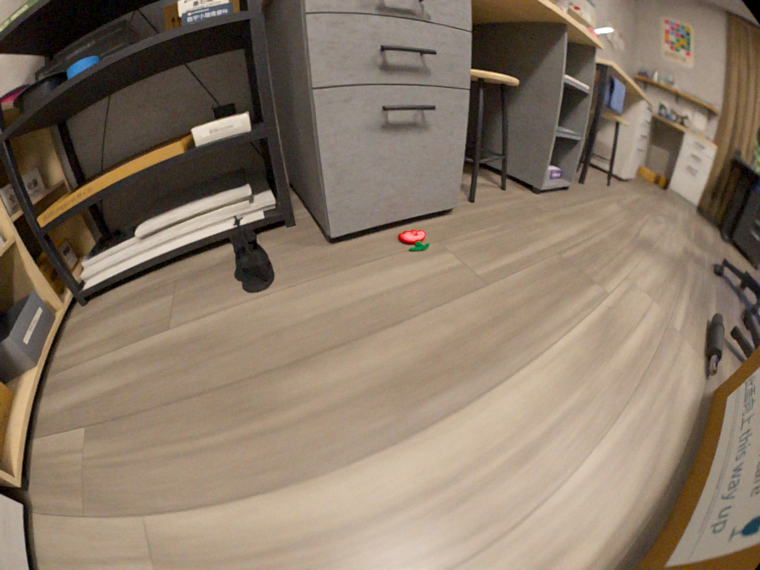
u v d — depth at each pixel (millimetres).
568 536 183
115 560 139
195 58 540
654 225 808
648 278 528
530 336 435
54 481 190
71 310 551
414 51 385
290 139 724
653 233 744
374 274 584
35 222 344
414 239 648
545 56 571
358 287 555
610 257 607
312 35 329
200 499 254
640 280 524
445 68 455
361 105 460
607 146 1292
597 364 369
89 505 191
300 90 467
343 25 332
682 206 1189
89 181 583
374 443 326
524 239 673
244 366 423
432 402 365
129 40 329
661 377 310
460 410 351
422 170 621
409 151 573
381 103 472
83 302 554
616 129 945
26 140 324
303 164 662
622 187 1201
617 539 147
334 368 418
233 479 283
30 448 211
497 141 996
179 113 678
